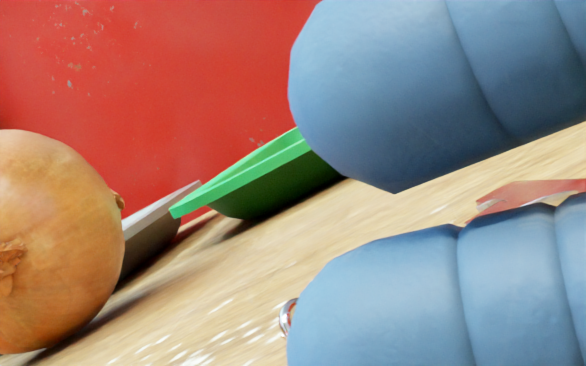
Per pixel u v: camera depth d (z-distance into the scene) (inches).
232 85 28.42
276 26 27.85
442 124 2.75
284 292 10.38
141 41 28.74
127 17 28.70
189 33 28.41
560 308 2.67
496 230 2.83
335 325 2.85
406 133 2.77
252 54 28.14
